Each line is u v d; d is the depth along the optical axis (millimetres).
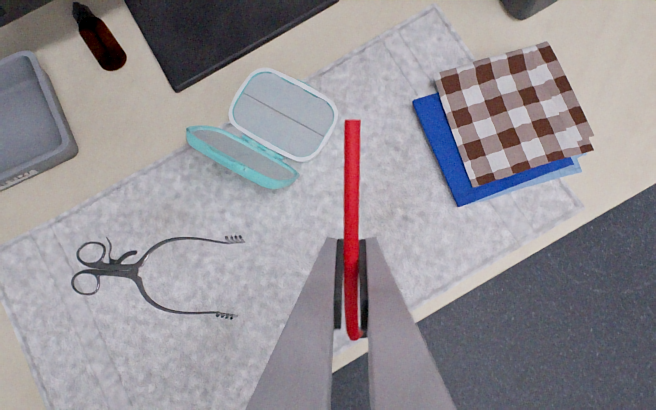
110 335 597
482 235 588
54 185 642
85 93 664
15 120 659
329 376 112
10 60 632
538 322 1295
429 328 1311
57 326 603
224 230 611
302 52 654
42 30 686
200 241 611
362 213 603
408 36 643
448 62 633
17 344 606
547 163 590
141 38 674
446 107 604
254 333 585
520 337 1291
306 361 110
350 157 144
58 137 650
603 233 1326
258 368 577
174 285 603
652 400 1243
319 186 614
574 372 1266
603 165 598
